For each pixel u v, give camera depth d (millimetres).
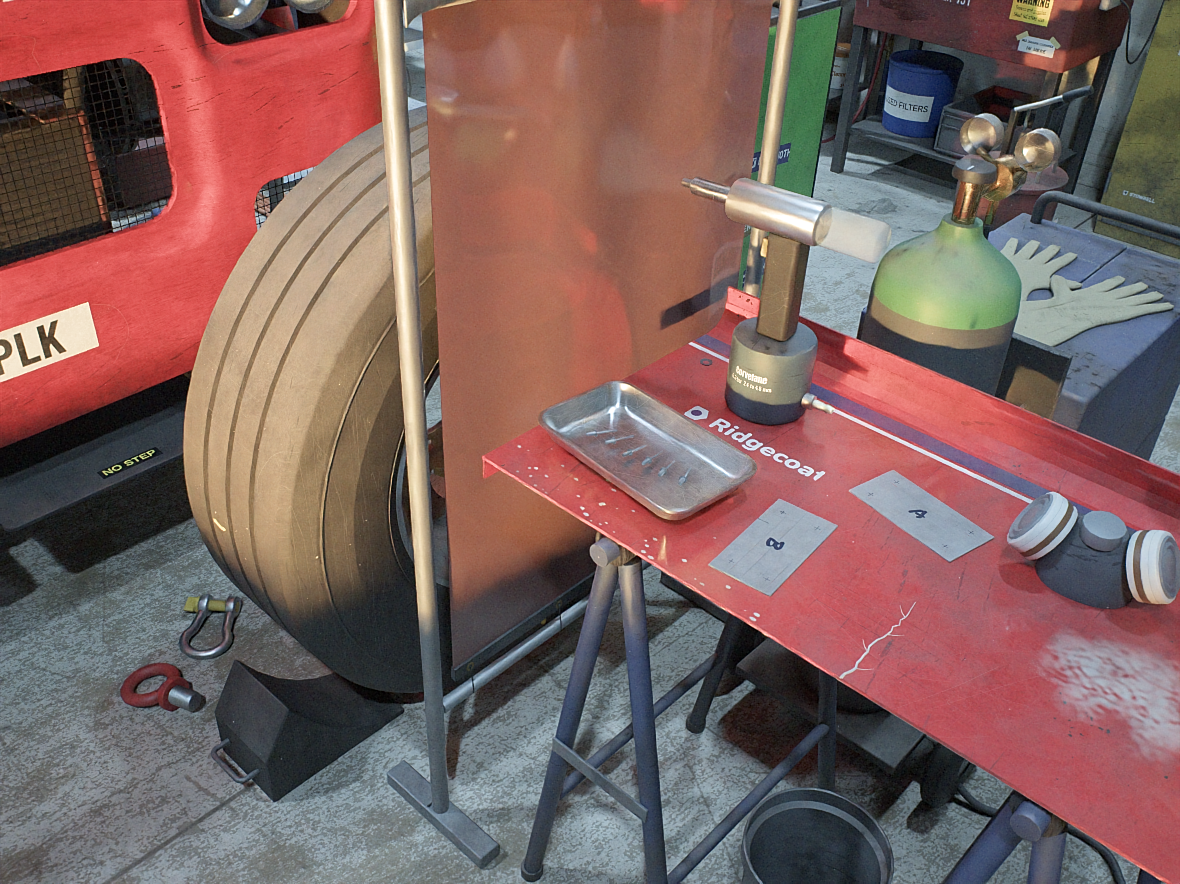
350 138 2274
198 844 1784
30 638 2142
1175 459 2791
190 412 1627
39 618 2187
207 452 1625
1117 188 3808
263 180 2148
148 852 1768
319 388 1468
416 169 1567
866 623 1109
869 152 4549
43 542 2373
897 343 1495
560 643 2183
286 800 1859
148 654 2119
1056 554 1150
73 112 1943
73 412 2020
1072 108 4245
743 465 1273
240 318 1570
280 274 1543
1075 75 4189
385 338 1496
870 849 1519
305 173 3484
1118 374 1673
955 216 1455
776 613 1116
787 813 1564
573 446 1275
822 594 1142
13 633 2151
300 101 2143
